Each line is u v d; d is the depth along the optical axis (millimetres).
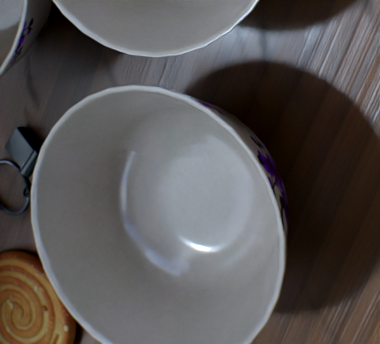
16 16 343
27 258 362
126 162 320
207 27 268
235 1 275
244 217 306
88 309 298
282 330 316
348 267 300
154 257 320
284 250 254
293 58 299
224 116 268
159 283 313
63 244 305
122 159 319
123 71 334
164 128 313
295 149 303
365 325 300
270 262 286
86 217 313
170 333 293
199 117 303
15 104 362
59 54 347
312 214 304
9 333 372
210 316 294
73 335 359
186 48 261
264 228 300
